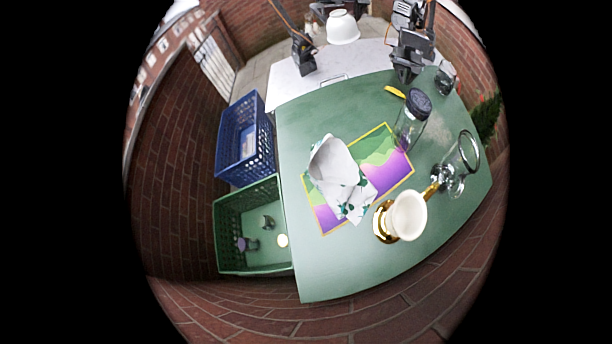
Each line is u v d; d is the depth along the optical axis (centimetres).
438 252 25.3
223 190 100.9
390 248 25.5
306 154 37.1
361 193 29.5
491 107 18.9
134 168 20.5
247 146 117.4
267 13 136.8
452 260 16.2
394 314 14.4
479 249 9.5
